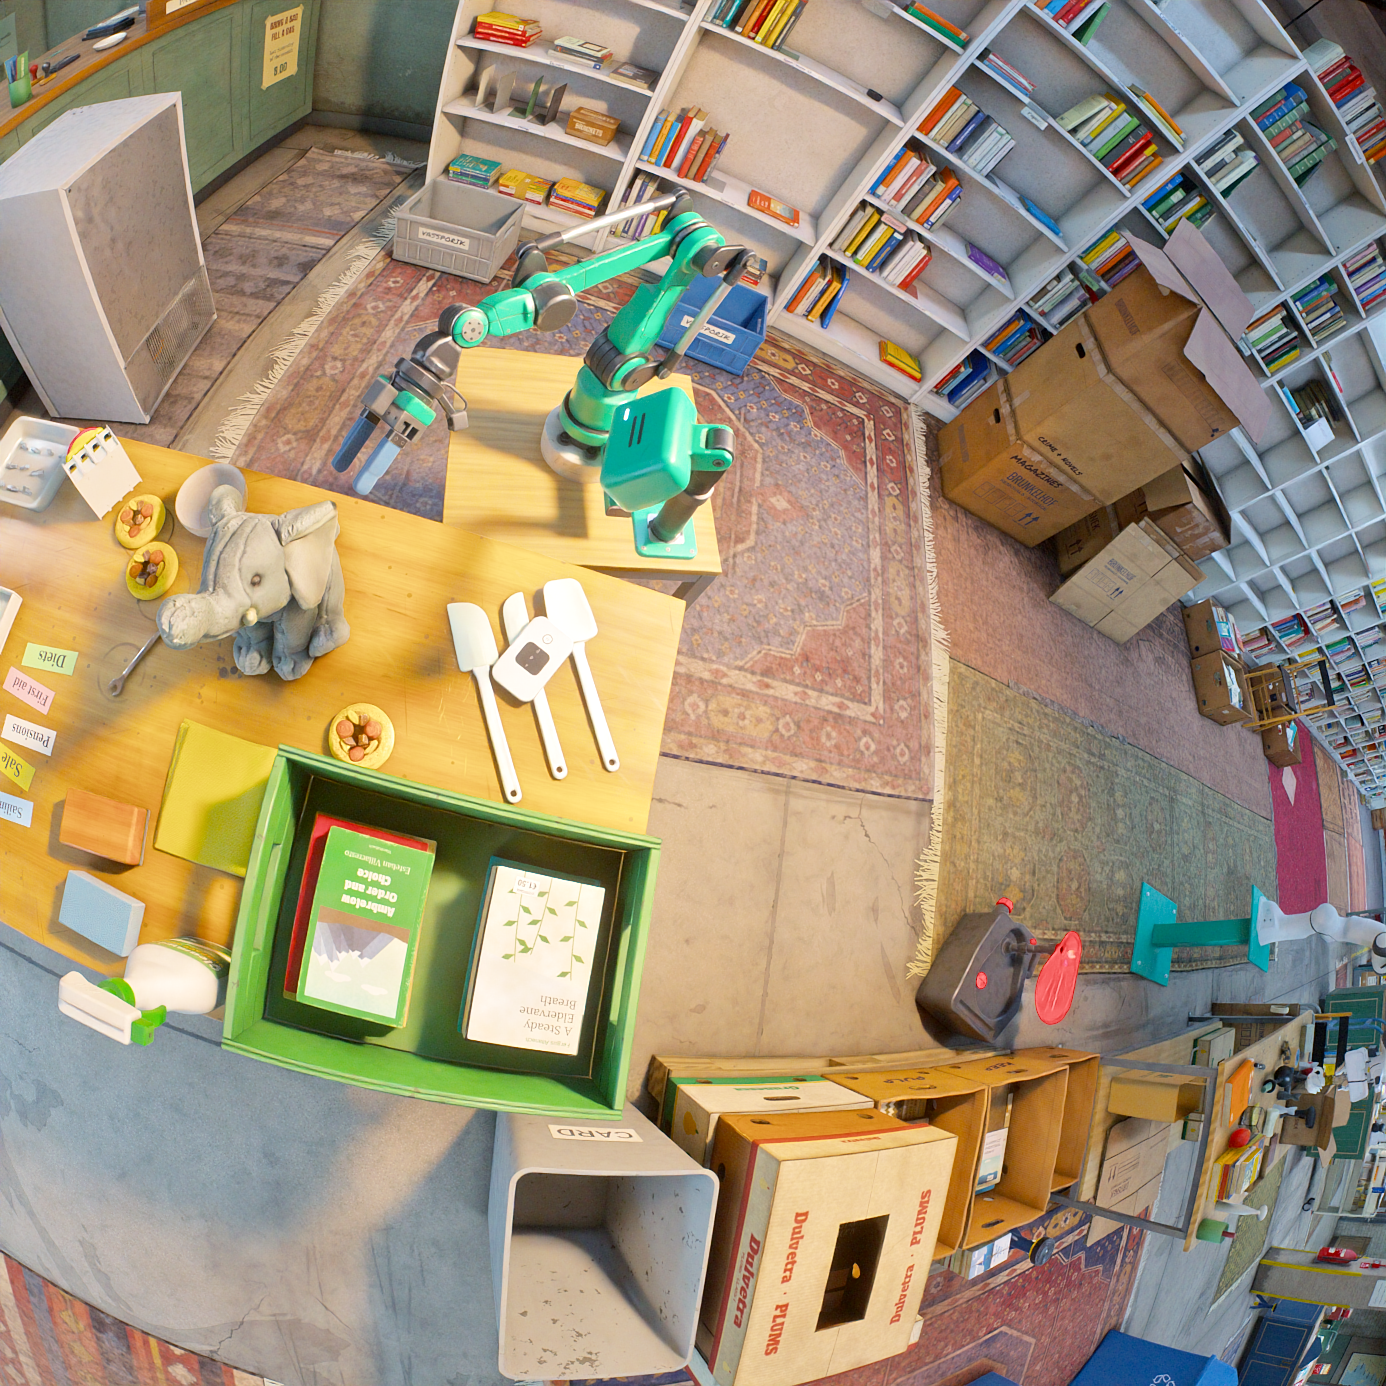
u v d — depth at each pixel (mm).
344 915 479
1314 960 3822
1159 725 2862
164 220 749
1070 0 772
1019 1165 1393
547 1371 565
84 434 419
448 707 651
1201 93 950
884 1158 821
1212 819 2978
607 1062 546
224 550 387
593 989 623
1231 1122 1183
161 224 747
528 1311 723
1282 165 927
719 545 1824
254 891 414
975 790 2029
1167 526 2213
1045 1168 1306
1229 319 1543
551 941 554
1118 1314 1698
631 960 557
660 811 1516
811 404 2228
